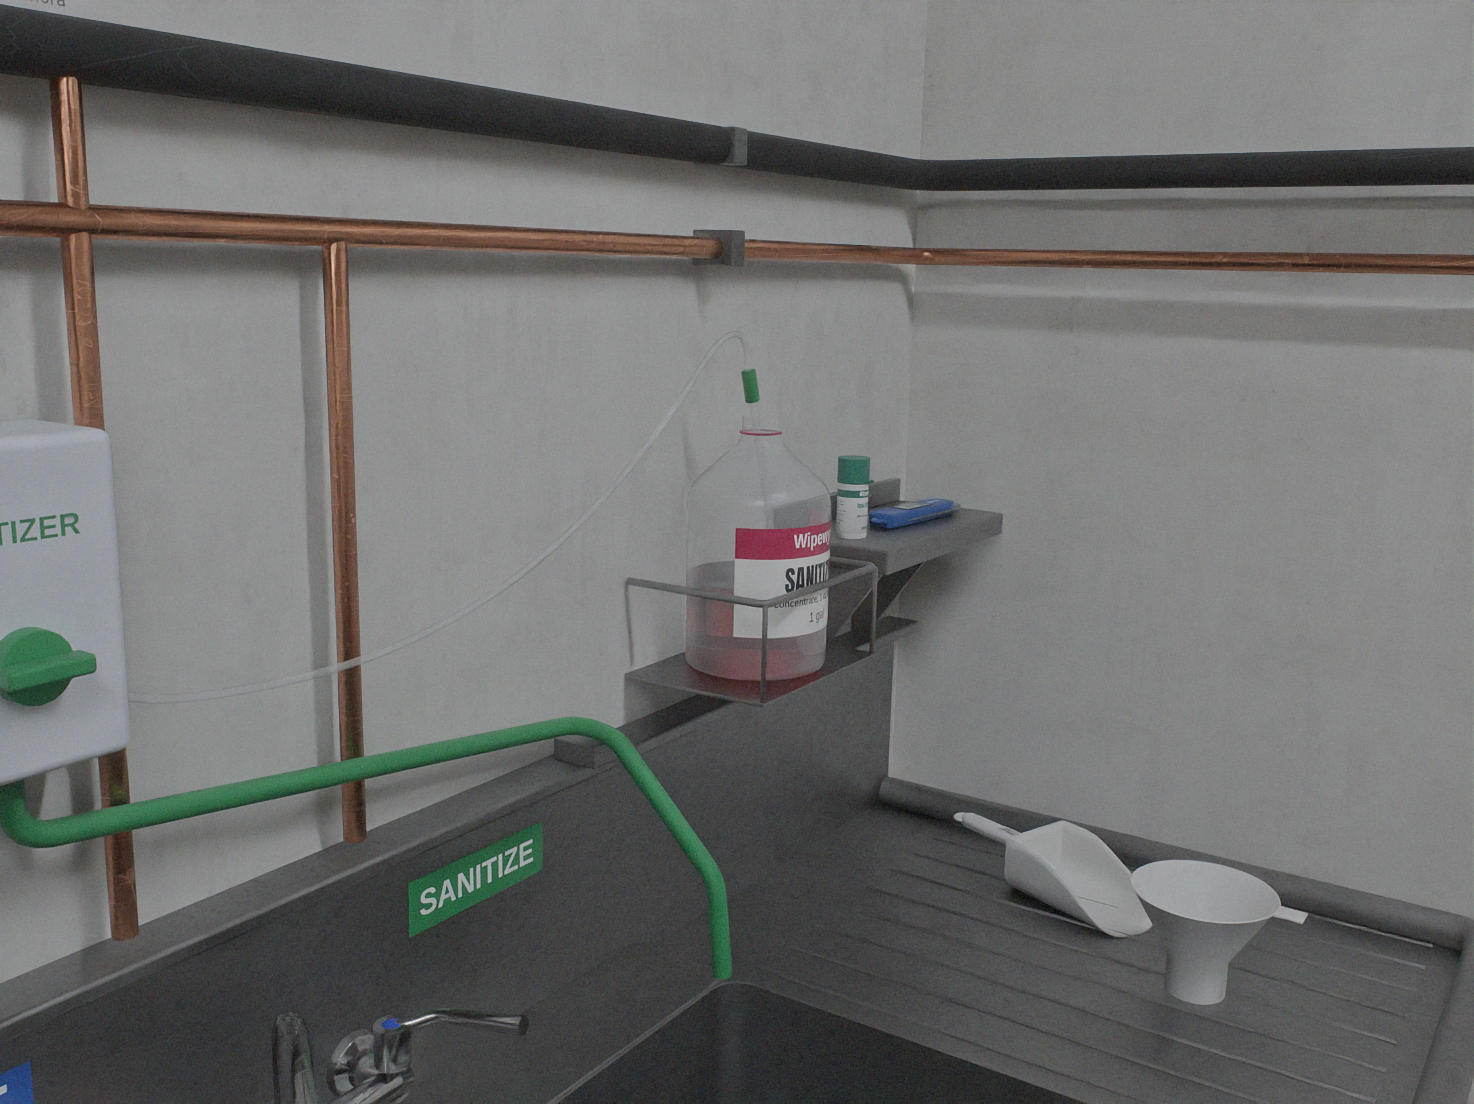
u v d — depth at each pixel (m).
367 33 1.046
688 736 1.506
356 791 1.088
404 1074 1.122
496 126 1.115
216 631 1.002
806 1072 1.367
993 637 1.862
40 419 0.873
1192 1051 1.322
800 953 1.495
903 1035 1.302
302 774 1.026
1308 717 1.650
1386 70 1.501
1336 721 1.633
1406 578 1.567
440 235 1.083
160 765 0.977
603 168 1.292
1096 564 1.767
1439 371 1.517
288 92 0.944
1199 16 1.598
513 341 1.221
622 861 1.433
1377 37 1.501
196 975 1.008
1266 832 1.699
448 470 1.175
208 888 1.025
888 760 1.935
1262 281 1.604
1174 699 1.737
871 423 1.797
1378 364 1.550
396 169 1.086
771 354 1.575
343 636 1.062
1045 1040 1.336
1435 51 1.473
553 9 1.210
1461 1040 1.287
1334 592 1.612
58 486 0.798
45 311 0.867
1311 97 1.546
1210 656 1.704
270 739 1.055
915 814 1.885
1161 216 1.656
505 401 1.222
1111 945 1.528
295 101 0.955
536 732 1.251
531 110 1.138
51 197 0.861
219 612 1.002
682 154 1.327
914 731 1.951
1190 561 1.700
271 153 0.989
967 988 1.430
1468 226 1.481
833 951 1.501
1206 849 1.744
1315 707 1.644
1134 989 1.435
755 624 1.378
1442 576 1.547
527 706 1.300
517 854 1.291
